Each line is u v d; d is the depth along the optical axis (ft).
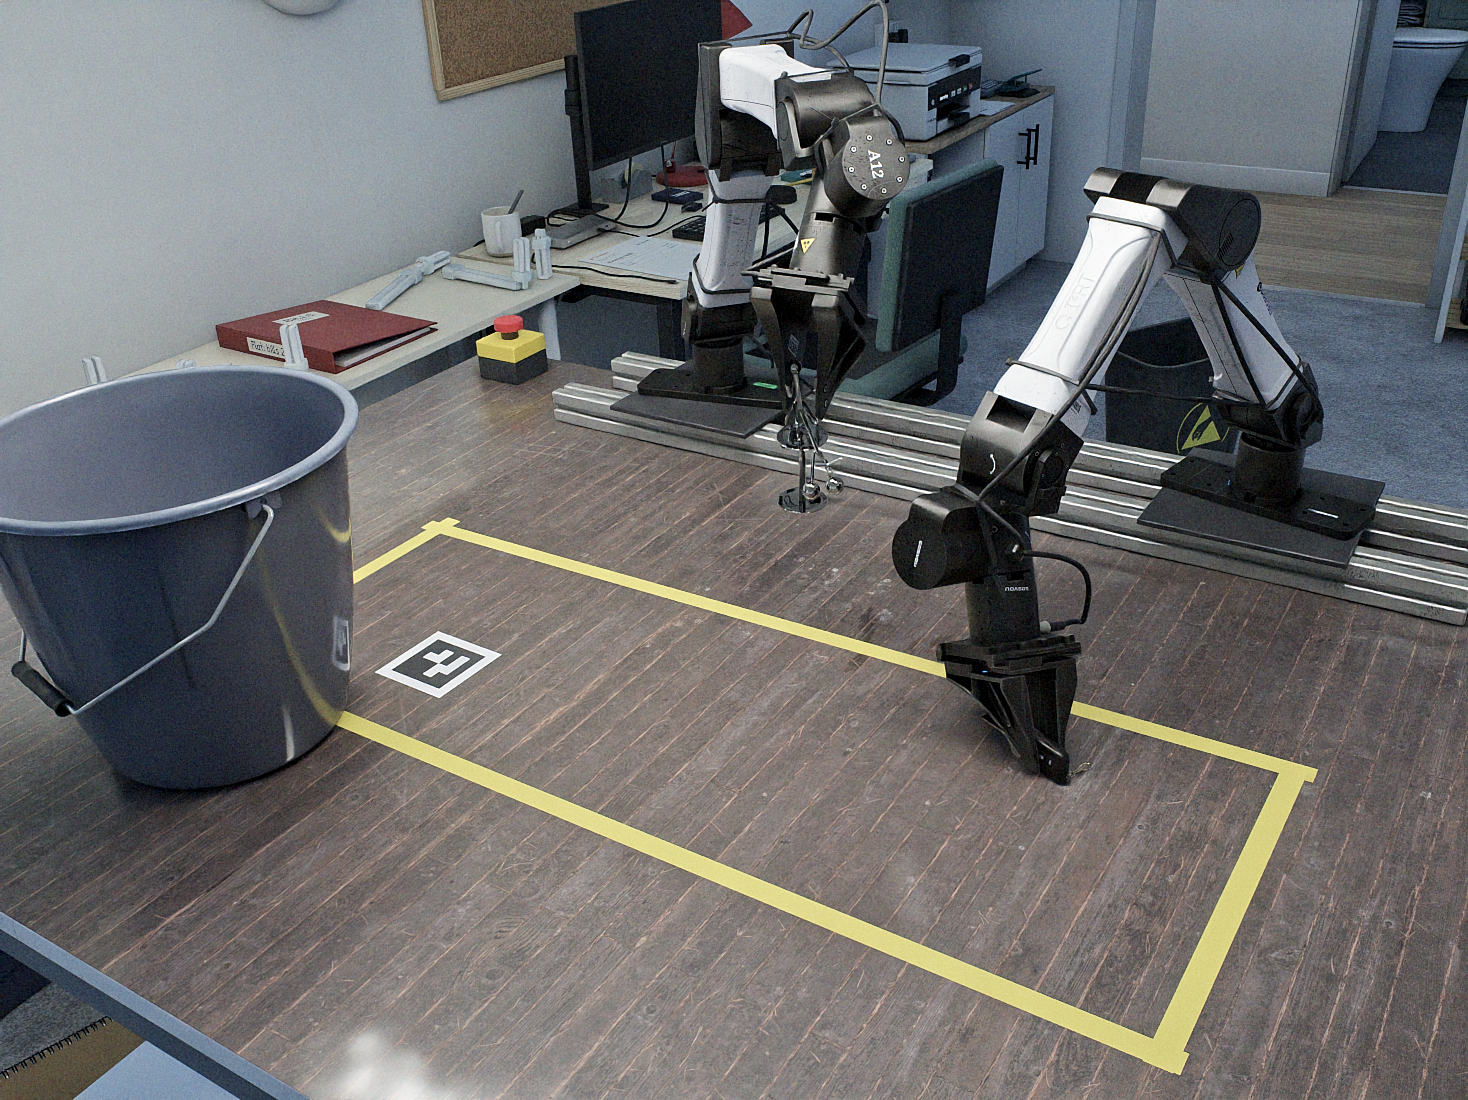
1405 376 13.451
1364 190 19.556
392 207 9.639
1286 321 14.961
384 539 4.901
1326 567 4.245
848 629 4.235
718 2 10.522
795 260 3.786
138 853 3.446
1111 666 3.994
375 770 3.707
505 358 6.136
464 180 10.185
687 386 5.574
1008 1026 2.844
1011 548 3.557
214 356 8.321
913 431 5.366
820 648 4.146
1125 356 10.839
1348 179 20.005
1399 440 12.164
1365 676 3.895
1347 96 18.686
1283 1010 2.850
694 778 3.617
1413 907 3.093
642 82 9.940
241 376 3.918
